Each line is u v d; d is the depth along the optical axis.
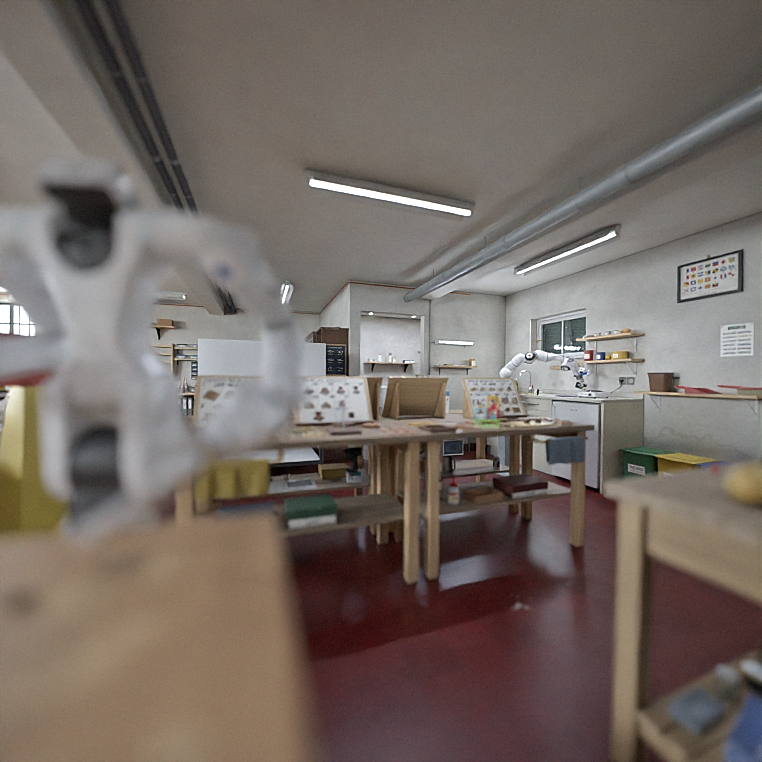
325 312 6.254
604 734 1.020
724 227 2.784
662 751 0.841
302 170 2.136
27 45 1.127
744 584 0.706
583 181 2.225
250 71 1.432
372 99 1.581
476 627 1.483
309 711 1.096
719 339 2.822
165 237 0.611
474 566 1.973
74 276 0.611
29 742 0.207
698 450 2.961
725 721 0.858
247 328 6.366
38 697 0.238
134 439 0.631
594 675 1.233
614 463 3.271
